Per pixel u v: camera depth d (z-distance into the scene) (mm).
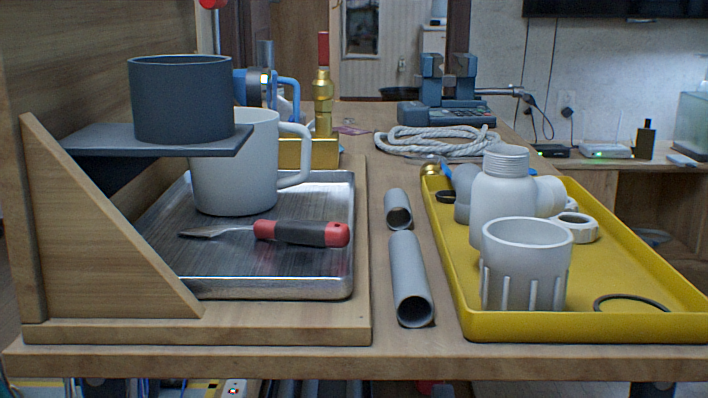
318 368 511
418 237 747
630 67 2807
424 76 1456
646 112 2864
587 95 2843
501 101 2852
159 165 809
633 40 2774
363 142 1210
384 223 791
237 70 1124
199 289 547
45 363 511
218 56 566
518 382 1901
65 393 1532
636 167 2492
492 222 567
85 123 590
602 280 632
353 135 1263
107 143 524
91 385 565
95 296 516
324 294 548
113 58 656
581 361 509
